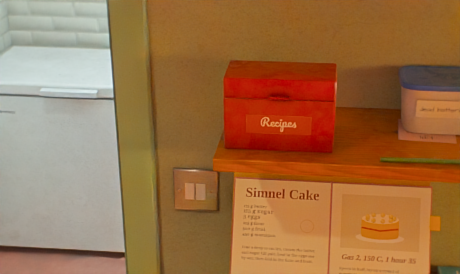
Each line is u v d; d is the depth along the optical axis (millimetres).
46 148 3379
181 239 1527
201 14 1337
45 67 3451
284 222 1340
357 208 1327
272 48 1346
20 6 3779
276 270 1336
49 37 3826
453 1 1276
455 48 1307
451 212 1431
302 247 1334
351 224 1326
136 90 1391
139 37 1350
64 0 3742
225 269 1543
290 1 1309
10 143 3390
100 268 3503
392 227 1318
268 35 1337
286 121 1174
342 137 1245
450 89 1210
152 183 1465
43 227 3547
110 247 3547
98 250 3563
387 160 1155
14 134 3370
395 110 1352
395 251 1315
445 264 1477
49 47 3848
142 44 1354
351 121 1307
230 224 1500
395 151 1194
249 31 1339
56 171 3419
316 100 1155
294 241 1336
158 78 1395
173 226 1517
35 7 3772
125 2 1329
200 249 1531
